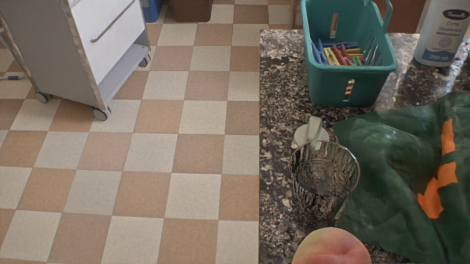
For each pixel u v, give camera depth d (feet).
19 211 4.854
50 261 4.422
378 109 1.879
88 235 4.642
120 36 5.516
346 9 2.044
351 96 1.821
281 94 1.955
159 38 7.111
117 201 4.949
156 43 7.019
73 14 4.454
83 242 4.582
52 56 5.109
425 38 1.982
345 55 2.011
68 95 5.665
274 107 1.899
